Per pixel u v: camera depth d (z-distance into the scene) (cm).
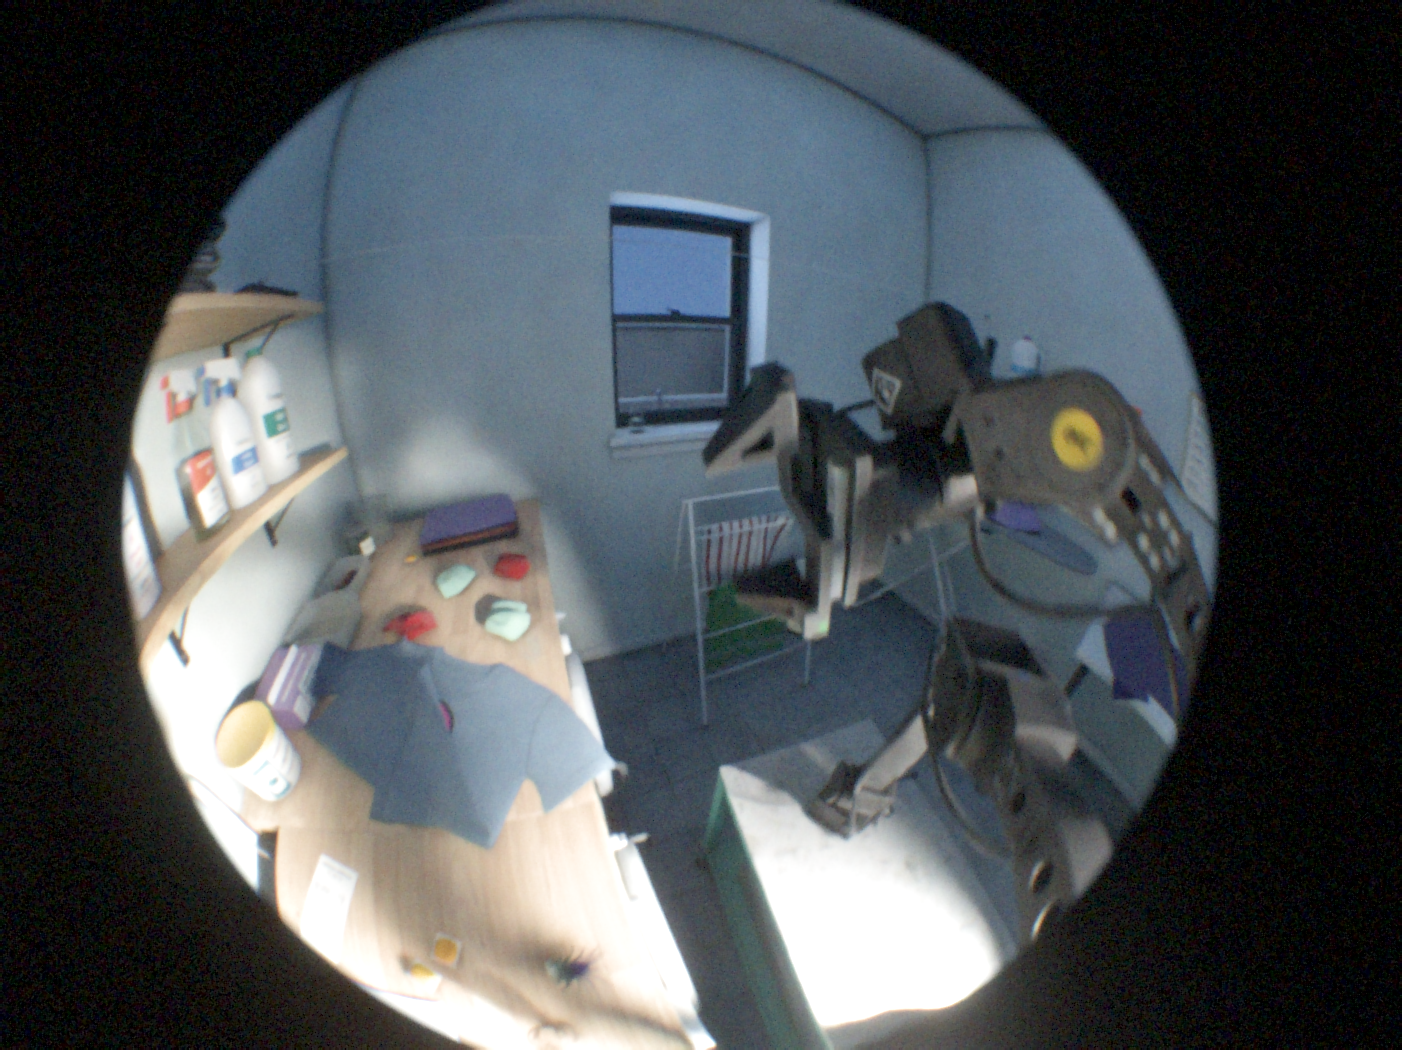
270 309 34.7
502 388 117.0
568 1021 17.0
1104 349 80.3
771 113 96.2
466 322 102.9
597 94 77.6
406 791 39.8
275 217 40.1
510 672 63.9
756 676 174.0
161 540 23.1
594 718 87.0
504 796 42.9
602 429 136.6
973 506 18.2
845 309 149.1
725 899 74.0
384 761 43.4
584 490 144.5
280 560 61.2
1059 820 6.9
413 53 38.0
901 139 112.7
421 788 40.9
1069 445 10.3
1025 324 114.4
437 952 20.6
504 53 55.8
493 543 107.4
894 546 224.3
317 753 41.3
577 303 113.4
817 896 41.3
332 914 19.1
